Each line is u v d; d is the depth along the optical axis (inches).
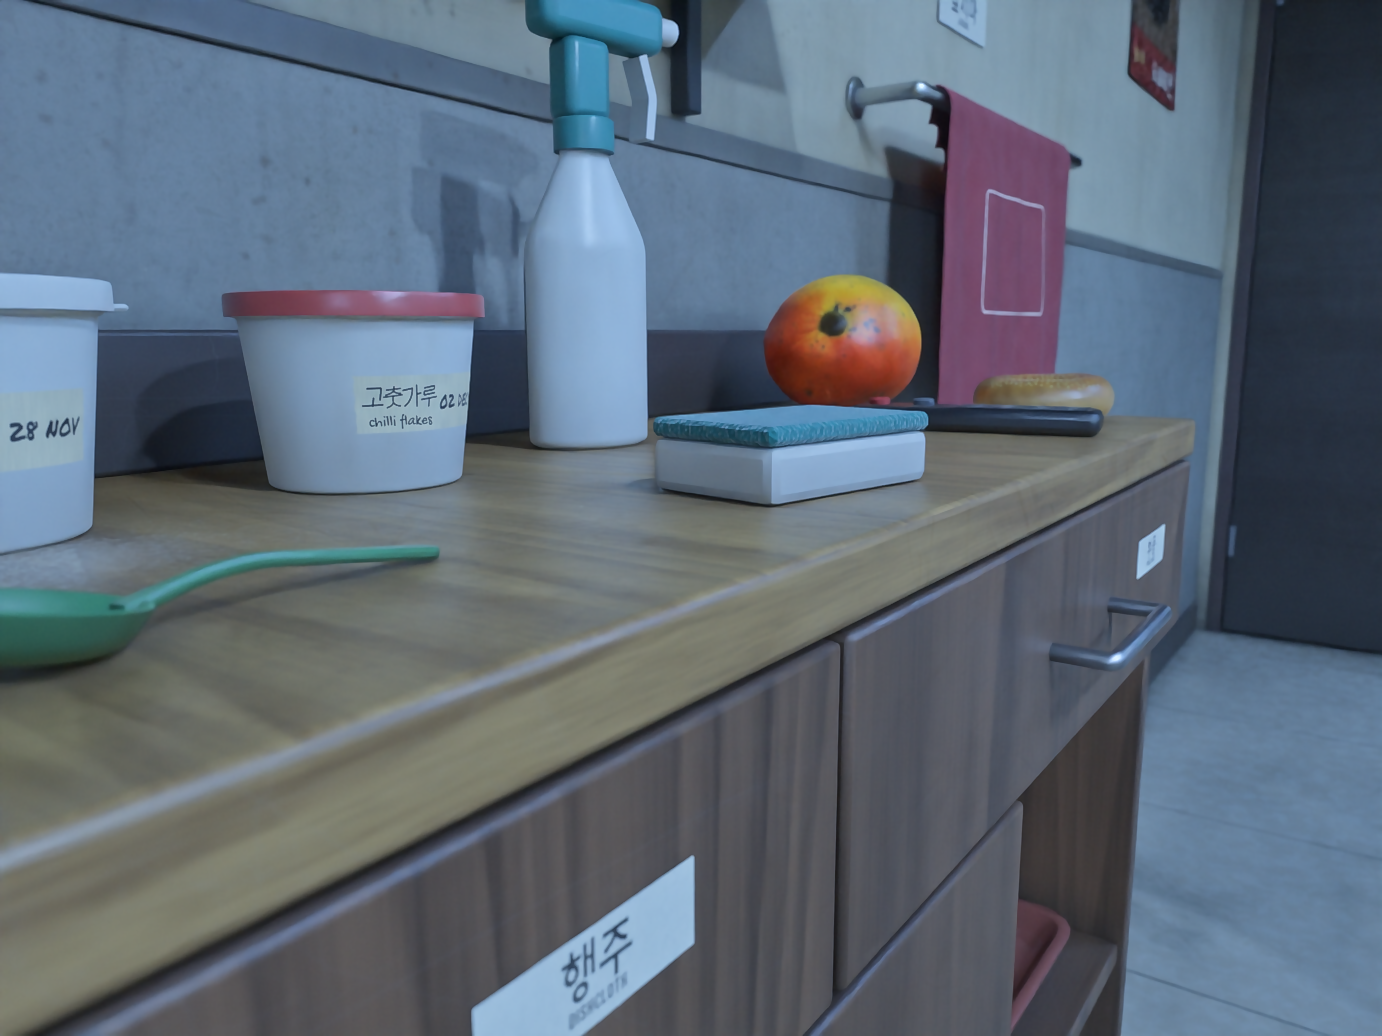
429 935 8.14
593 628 9.58
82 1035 6.04
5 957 5.58
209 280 22.19
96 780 6.34
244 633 9.43
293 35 23.04
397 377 17.17
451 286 27.61
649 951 10.63
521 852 8.92
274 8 22.91
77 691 7.92
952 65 53.08
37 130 19.23
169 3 20.79
